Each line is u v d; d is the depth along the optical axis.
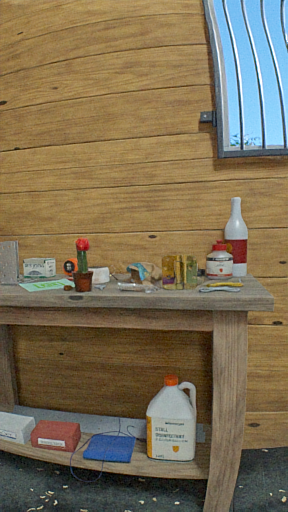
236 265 1.173
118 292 0.939
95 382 1.479
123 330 1.429
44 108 1.411
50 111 1.407
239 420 0.887
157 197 1.346
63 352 1.498
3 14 1.415
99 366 1.468
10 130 1.453
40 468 1.248
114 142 1.363
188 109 1.290
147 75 1.309
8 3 1.404
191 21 1.245
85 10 1.329
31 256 1.487
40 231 1.466
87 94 1.367
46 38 1.380
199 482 1.152
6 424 1.175
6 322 1.007
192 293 0.894
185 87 1.284
